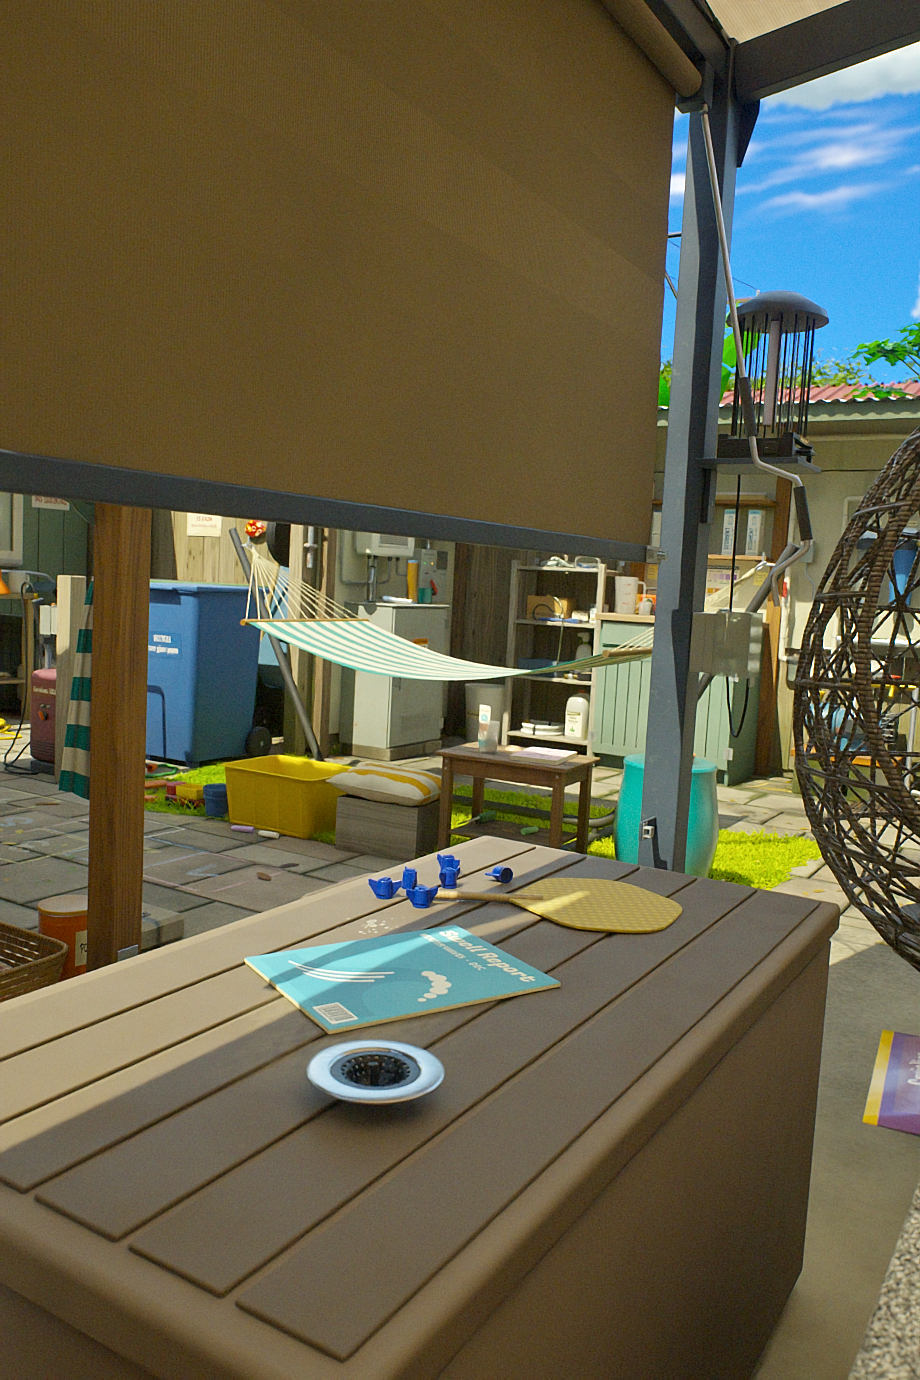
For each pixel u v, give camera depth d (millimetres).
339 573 5997
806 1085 1482
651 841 2238
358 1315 625
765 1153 1314
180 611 5358
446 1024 1041
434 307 1389
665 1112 954
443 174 1380
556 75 1612
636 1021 1072
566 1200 779
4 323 869
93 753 2452
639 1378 979
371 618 5963
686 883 1592
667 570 2187
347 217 1224
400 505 1364
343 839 3985
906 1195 1860
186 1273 654
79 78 909
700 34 1941
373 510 1298
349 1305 633
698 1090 1053
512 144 1520
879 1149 2012
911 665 5729
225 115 1052
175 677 5422
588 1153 828
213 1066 927
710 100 2013
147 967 1147
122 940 2481
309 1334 607
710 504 2164
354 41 1210
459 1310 654
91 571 7660
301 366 1179
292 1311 625
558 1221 771
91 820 2468
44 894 3280
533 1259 740
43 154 886
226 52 1047
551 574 6813
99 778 2446
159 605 5432
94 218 933
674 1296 1047
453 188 1403
